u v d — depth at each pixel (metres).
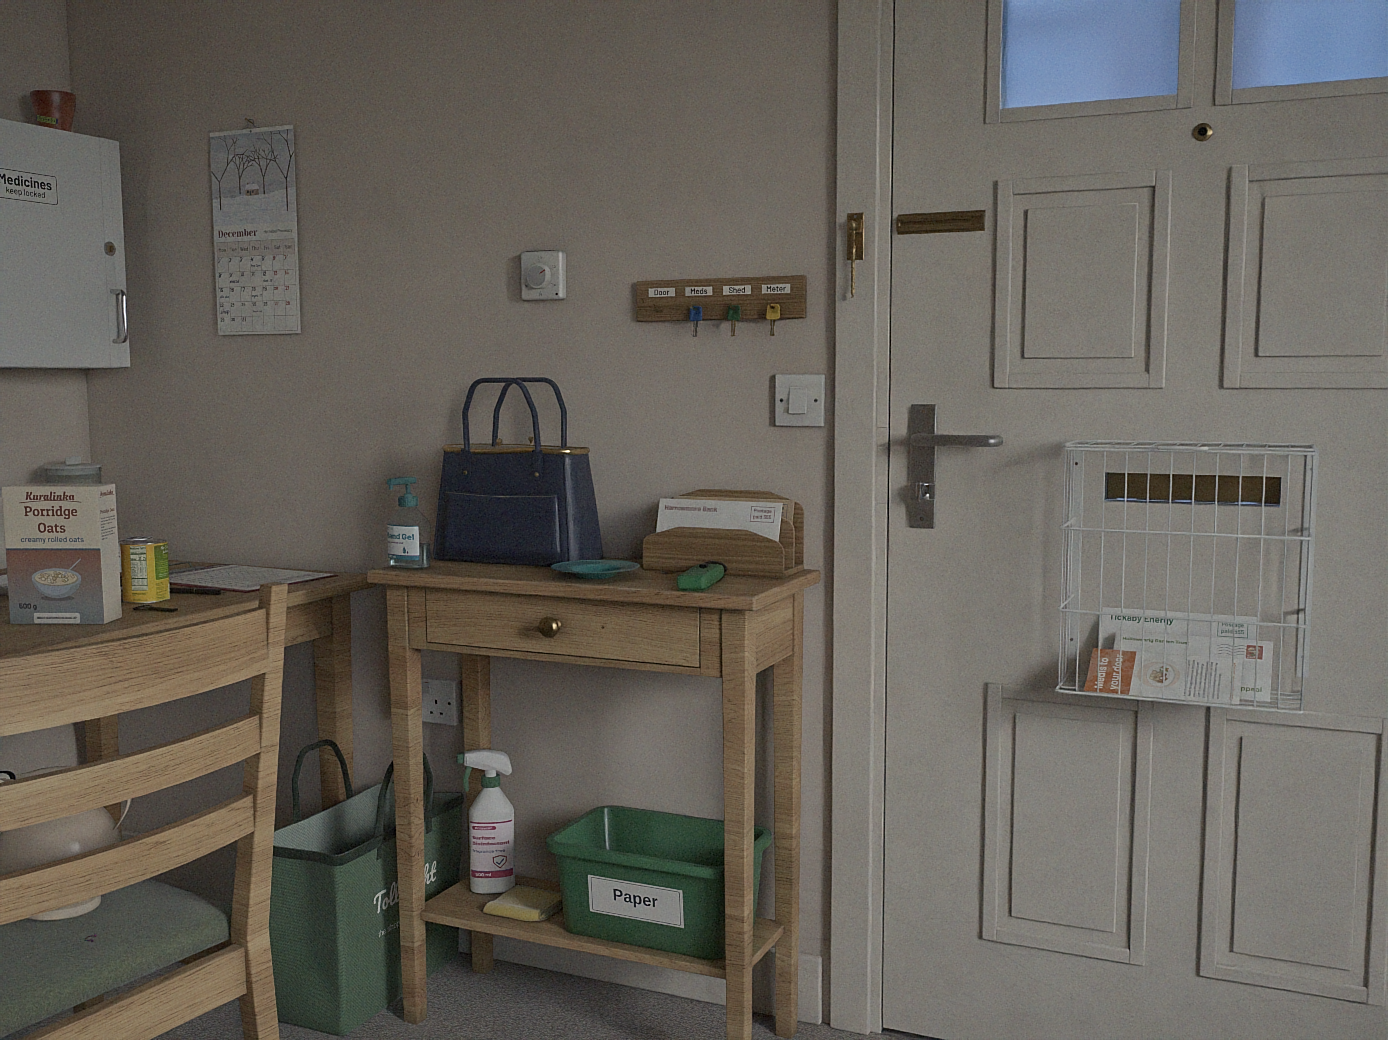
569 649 2.122
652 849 2.346
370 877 2.316
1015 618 2.125
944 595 2.169
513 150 2.406
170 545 2.841
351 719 2.611
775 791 2.236
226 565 2.694
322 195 2.587
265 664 1.576
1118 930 2.110
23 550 2.076
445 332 2.504
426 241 2.501
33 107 2.676
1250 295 1.938
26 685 1.312
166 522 2.839
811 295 2.205
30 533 2.073
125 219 2.798
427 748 2.621
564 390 2.414
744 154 2.228
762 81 2.202
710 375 2.293
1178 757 2.046
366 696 2.669
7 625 2.080
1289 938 2.001
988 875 2.179
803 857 2.316
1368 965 1.961
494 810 2.381
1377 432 1.889
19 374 2.740
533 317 2.424
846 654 2.229
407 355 2.545
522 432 2.459
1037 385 2.066
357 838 2.556
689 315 2.269
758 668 2.055
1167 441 1.996
